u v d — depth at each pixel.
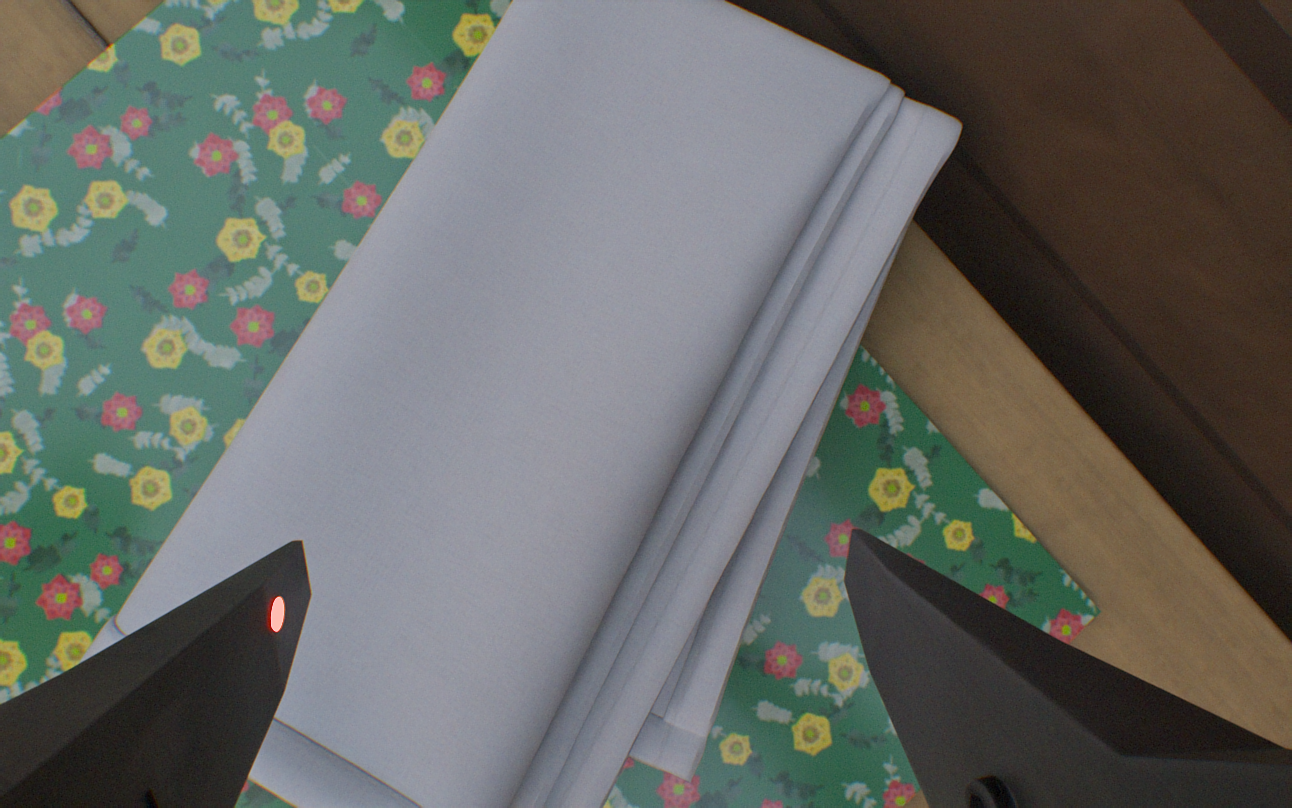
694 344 0.190
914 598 0.104
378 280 0.189
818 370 0.207
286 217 0.239
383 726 0.168
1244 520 0.288
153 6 0.242
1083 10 0.185
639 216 0.203
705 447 0.200
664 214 0.203
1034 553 0.248
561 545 0.176
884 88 0.220
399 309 0.188
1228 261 0.205
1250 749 0.073
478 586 0.175
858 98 0.215
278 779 0.160
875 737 0.243
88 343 0.235
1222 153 0.183
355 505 0.179
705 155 0.208
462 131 0.201
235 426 0.237
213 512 0.174
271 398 0.183
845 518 0.245
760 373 0.211
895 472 0.246
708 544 0.200
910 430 0.247
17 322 0.234
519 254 0.199
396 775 0.164
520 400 0.189
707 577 0.198
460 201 0.197
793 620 0.243
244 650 0.100
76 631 0.233
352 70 0.241
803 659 0.243
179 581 0.169
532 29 0.211
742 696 0.242
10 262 0.235
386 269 0.190
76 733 0.073
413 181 0.198
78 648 0.233
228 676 0.097
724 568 0.201
